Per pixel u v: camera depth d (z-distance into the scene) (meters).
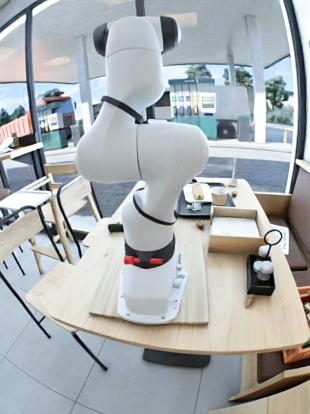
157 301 0.374
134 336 0.359
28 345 0.858
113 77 0.279
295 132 1.101
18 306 1.146
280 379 0.266
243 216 0.690
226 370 0.707
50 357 0.811
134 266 0.411
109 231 0.741
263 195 1.201
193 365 0.769
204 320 0.367
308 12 0.410
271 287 0.385
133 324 0.388
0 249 0.684
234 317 0.369
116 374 0.755
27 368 0.702
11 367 0.673
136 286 0.389
